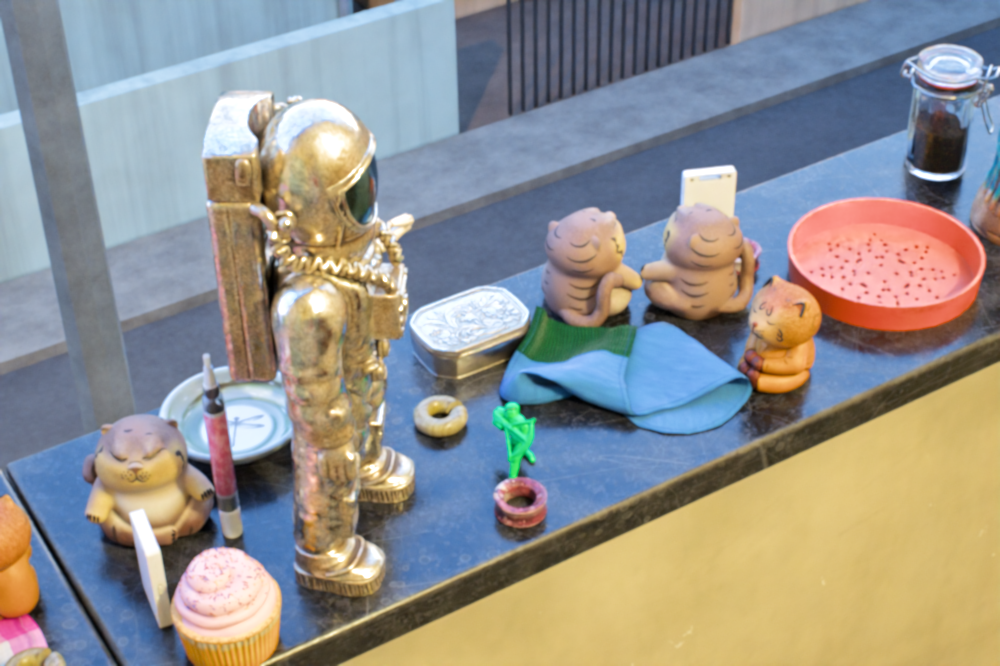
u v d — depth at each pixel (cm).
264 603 97.3
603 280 120.9
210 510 107.1
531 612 112.9
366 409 98.1
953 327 123.0
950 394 126.6
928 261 129.4
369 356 95.9
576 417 115.7
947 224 130.5
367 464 108.1
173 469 104.0
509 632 112.7
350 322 93.4
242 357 95.3
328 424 92.9
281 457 112.9
